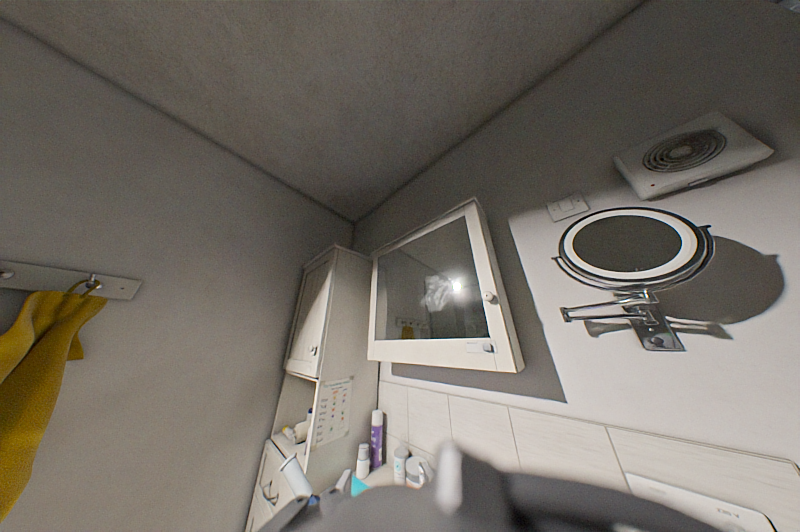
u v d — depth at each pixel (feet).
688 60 1.559
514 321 1.889
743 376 1.037
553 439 1.449
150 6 1.920
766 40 1.313
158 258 2.374
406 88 2.561
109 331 1.976
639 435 1.194
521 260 2.011
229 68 2.358
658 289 1.036
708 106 1.410
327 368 2.337
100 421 1.813
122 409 1.917
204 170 2.993
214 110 2.779
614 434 1.261
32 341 1.507
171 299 2.367
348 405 2.420
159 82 2.476
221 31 2.078
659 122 1.572
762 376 1.003
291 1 1.901
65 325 1.650
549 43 2.187
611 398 1.329
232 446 2.438
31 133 1.931
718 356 1.103
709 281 1.194
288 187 4.090
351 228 5.308
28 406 1.403
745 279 1.114
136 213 2.332
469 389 1.998
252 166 3.604
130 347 2.048
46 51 2.135
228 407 2.503
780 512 0.877
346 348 2.624
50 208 1.903
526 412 1.605
